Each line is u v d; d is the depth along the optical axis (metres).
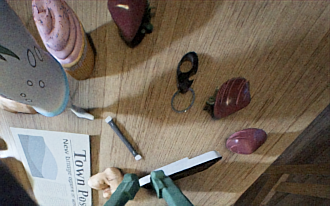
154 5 0.130
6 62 0.088
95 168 0.253
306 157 0.675
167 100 0.170
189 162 0.144
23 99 0.120
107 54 0.158
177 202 0.092
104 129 0.208
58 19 0.119
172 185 0.112
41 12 0.117
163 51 0.146
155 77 0.160
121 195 0.116
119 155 0.227
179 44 0.141
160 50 0.146
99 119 0.201
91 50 0.153
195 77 0.152
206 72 0.148
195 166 0.142
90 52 0.152
